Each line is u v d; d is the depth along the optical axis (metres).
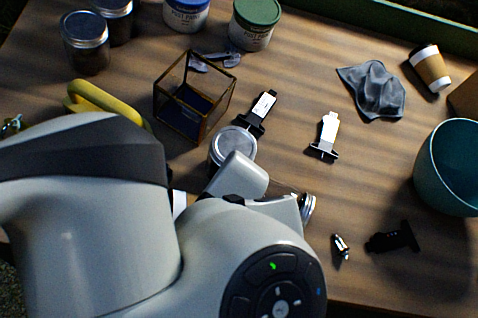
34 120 0.643
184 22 0.775
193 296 0.208
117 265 0.212
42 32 0.722
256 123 0.730
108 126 0.222
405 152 0.804
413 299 0.664
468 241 0.744
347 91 0.841
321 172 0.733
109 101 0.597
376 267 0.673
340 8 0.904
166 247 0.238
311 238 0.668
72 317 0.207
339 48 0.895
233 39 0.814
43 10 0.744
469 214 0.654
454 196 0.633
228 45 0.800
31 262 0.209
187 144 0.691
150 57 0.756
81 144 0.204
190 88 0.742
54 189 0.195
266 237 0.218
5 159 0.181
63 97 0.674
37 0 0.751
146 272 0.222
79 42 0.625
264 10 0.775
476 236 0.753
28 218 0.199
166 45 0.778
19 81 0.667
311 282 0.219
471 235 0.752
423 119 0.859
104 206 0.210
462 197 0.764
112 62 0.730
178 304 0.209
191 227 0.307
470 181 0.767
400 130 0.828
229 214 0.272
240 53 0.816
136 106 0.700
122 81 0.716
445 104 0.897
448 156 0.781
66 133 0.208
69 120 0.221
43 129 0.212
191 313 0.203
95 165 0.207
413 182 0.775
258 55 0.825
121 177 0.215
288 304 0.212
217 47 0.808
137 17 0.792
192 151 0.687
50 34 0.724
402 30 0.937
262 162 0.712
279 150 0.732
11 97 0.651
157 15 0.807
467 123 0.722
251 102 0.766
